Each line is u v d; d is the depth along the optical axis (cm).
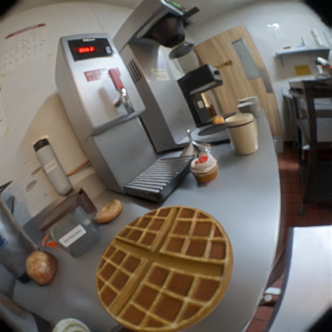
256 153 27.3
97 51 25.9
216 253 9.6
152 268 10.8
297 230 15.3
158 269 10.6
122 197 40.1
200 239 11.8
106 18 50.0
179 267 10.1
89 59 24.8
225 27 102.9
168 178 29.4
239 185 21.3
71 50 20.3
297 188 82.6
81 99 25.2
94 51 25.2
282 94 113.9
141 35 37.5
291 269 10.1
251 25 75.5
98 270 12.1
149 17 28.0
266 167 21.0
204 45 129.7
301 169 77.6
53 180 37.0
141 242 15.0
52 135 41.9
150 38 42.5
